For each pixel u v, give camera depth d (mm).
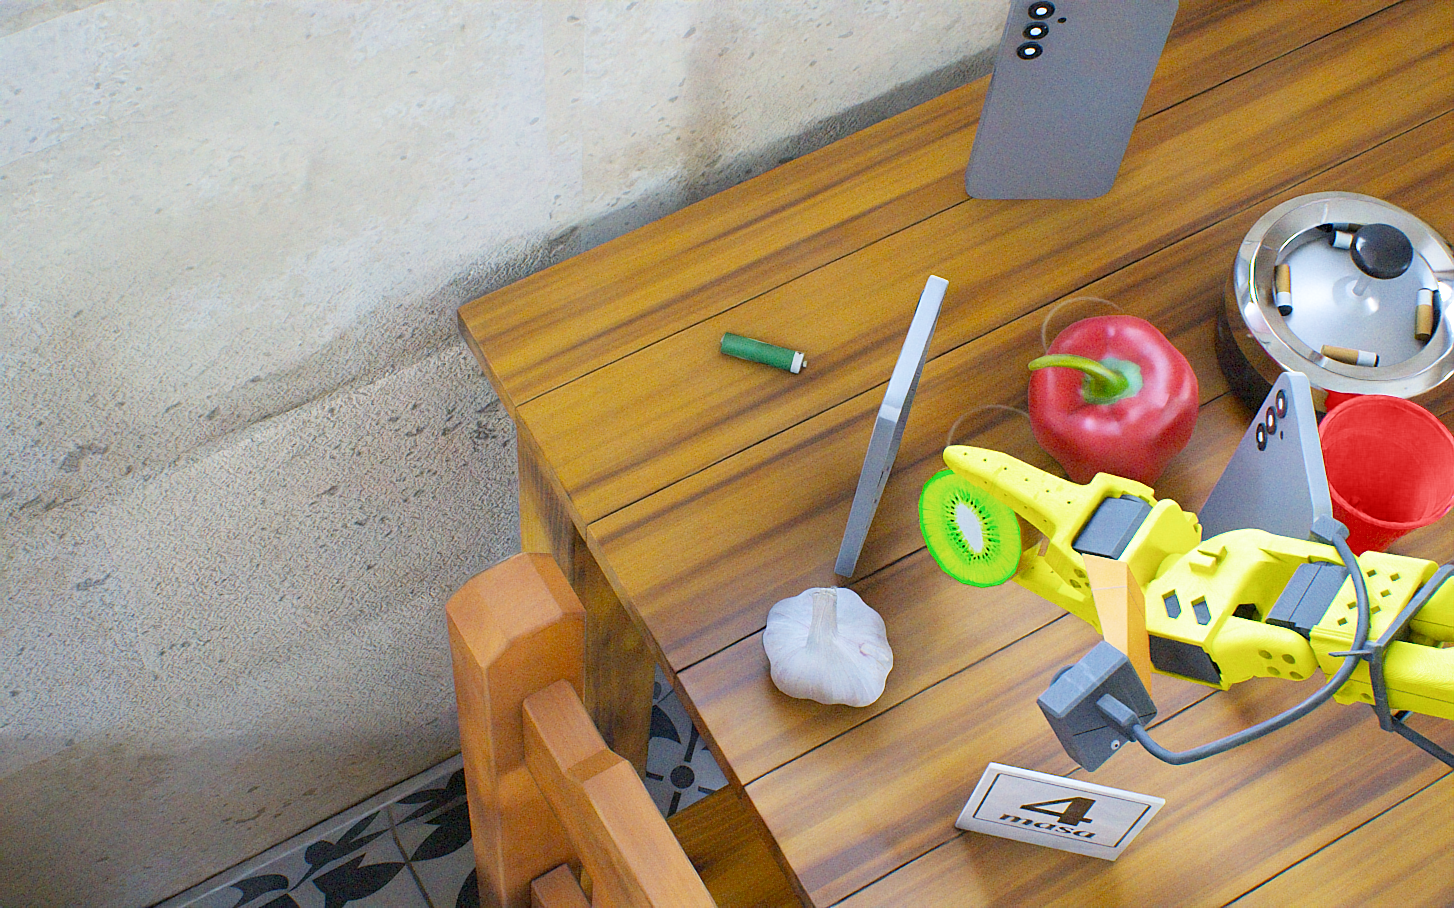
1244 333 1086
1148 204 1183
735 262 1147
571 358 1113
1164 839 1016
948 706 1040
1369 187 1198
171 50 886
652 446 1093
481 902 1221
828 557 1071
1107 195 1183
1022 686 1047
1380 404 1043
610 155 1123
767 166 1217
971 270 1155
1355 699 835
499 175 1085
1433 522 1104
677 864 858
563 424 1095
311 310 1095
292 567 1313
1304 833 1023
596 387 1106
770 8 1089
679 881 854
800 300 1139
